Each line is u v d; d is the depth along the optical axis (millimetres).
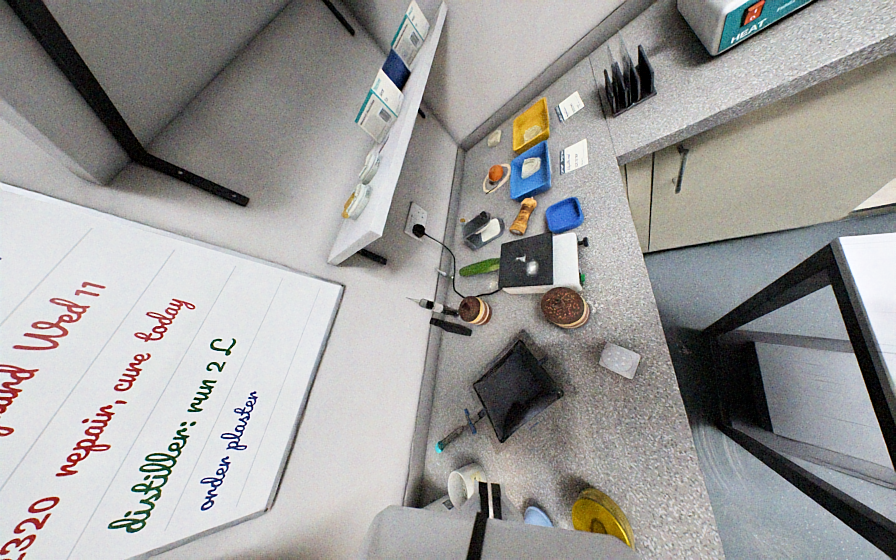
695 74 437
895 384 206
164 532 274
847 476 563
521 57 722
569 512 347
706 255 895
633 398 339
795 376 547
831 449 486
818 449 538
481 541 131
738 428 629
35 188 253
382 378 550
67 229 259
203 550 301
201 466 305
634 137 484
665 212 695
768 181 542
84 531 237
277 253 424
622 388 353
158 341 295
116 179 297
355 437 477
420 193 786
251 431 349
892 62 327
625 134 502
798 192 559
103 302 269
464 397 574
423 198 794
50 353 239
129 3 223
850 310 245
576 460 363
